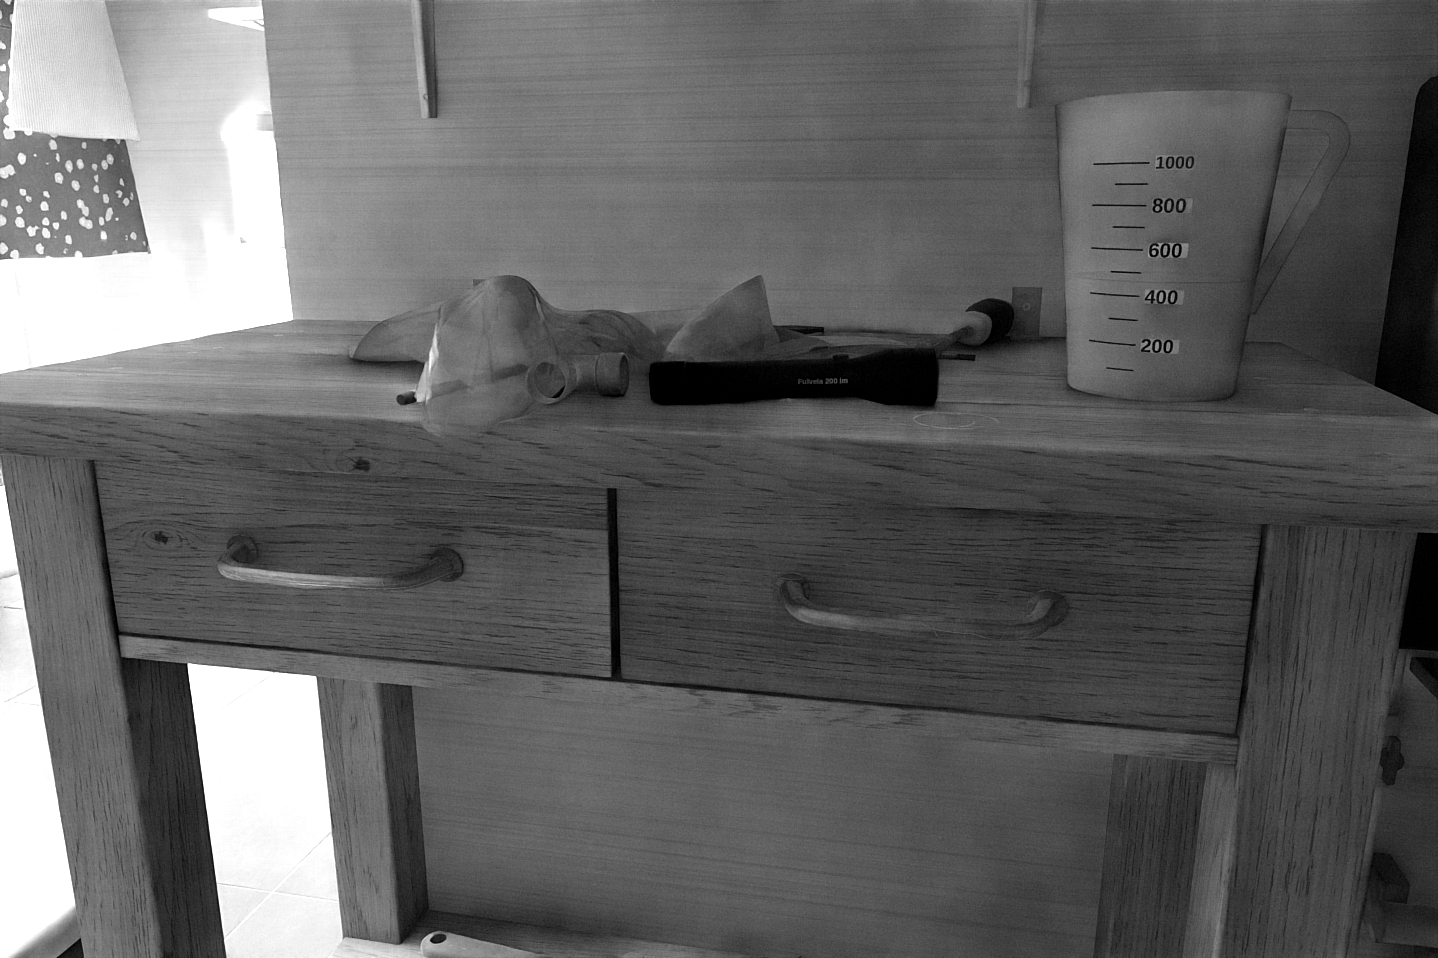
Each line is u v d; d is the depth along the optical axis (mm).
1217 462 500
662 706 651
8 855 1088
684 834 1126
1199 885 652
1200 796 918
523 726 1135
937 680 608
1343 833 579
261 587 688
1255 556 556
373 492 654
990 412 596
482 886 1196
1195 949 652
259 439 603
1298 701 567
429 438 581
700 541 618
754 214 958
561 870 1169
